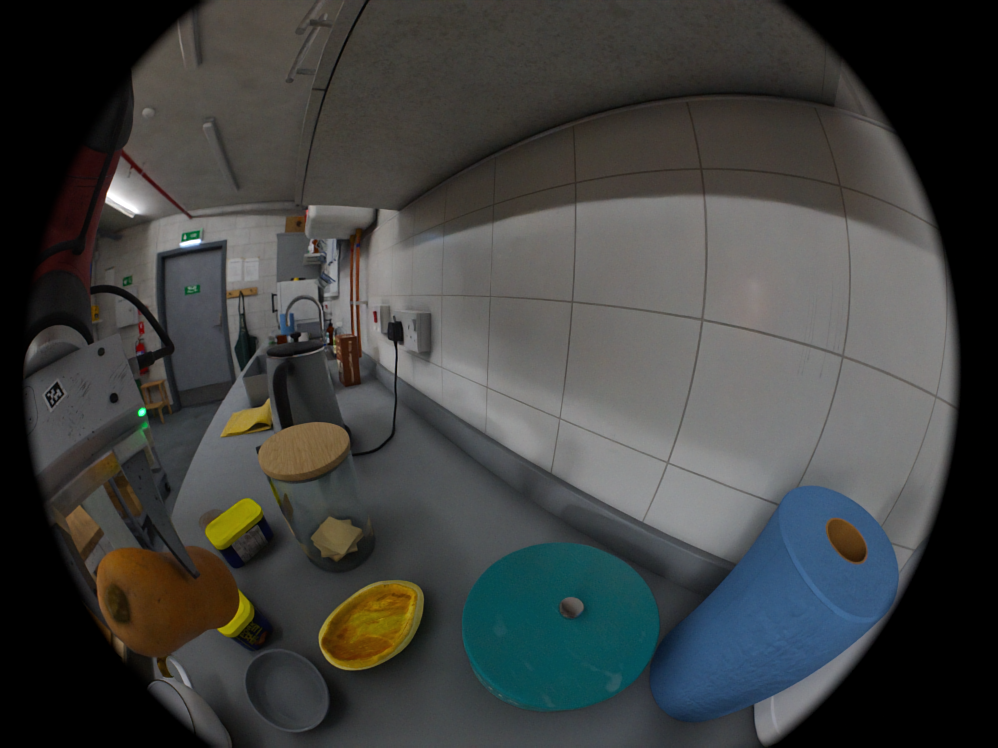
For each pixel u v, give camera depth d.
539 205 0.306
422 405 0.636
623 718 0.066
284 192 2.095
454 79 0.167
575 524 0.323
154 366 1.512
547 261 0.316
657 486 0.242
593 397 0.297
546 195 0.294
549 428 0.357
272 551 0.217
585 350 0.297
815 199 0.071
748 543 0.150
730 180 0.133
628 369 0.259
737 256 0.152
